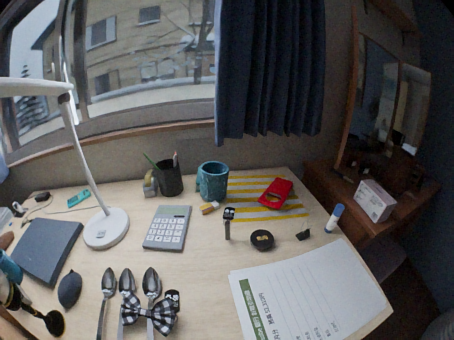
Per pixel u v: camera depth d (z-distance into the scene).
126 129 0.511
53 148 0.454
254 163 0.648
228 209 0.440
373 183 0.374
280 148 0.628
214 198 0.462
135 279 0.259
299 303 0.217
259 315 0.208
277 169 0.637
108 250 0.310
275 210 0.437
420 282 0.463
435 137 0.467
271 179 0.573
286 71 0.388
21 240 0.220
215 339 0.174
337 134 0.628
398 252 0.464
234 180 0.572
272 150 0.628
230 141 0.583
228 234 0.346
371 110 0.512
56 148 0.444
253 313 0.212
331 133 0.622
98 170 0.549
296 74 0.380
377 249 0.522
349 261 0.270
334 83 0.497
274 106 0.483
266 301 0.230
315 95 0.441
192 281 0.270
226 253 0.327
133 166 0.572
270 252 0.324
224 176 0.433
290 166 0.684
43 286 0.164
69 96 0.220
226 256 0.321
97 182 0.576
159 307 0.199
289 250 0.324
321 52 0.348
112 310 0.190
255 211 0.437
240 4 0.262
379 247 0.527
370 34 0.353
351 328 0.145
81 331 0.126
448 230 0.337
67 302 0.155
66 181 0.539
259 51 0.350
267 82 0.402
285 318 0.197
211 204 0.448
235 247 0.340
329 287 0.231
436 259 0.384
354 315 0.165
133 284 0.243
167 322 0.180
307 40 0.333
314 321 0.181
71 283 0.189
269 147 0.619
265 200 0.442
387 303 0.154
